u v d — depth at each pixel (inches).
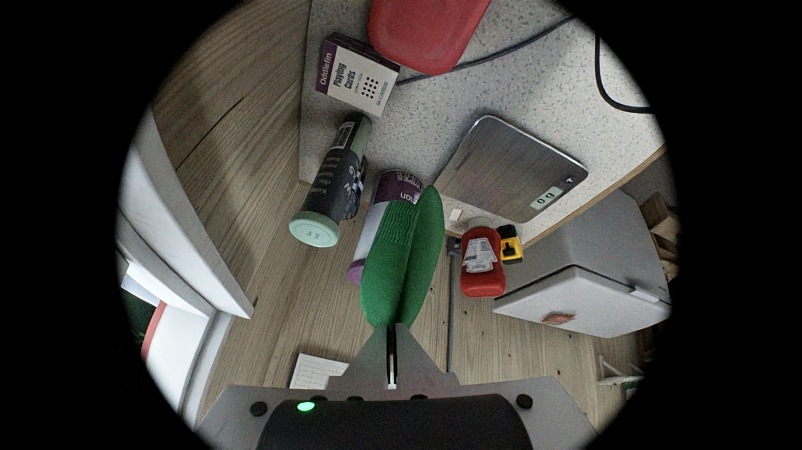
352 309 44.35
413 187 17.07
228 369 15.91
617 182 15.46
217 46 5.71
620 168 14.49
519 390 3.53
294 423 2.33
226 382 16.01
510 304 43.05
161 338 11.49
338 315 43.01
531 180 15.92
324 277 45.44
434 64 9.42
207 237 6.95
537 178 15.70
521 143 13.82
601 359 58.00
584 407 50.00
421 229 7.97
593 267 34.75
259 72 8.65
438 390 3.63
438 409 2.58
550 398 3.31
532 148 13.95
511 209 18.52
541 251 39.68
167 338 11.63
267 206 15.23
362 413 2.53
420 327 47.05
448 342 47.04
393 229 7.14
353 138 13.06
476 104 13.07
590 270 34.41
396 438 2.22
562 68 10.63
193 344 12.06
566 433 2.69
